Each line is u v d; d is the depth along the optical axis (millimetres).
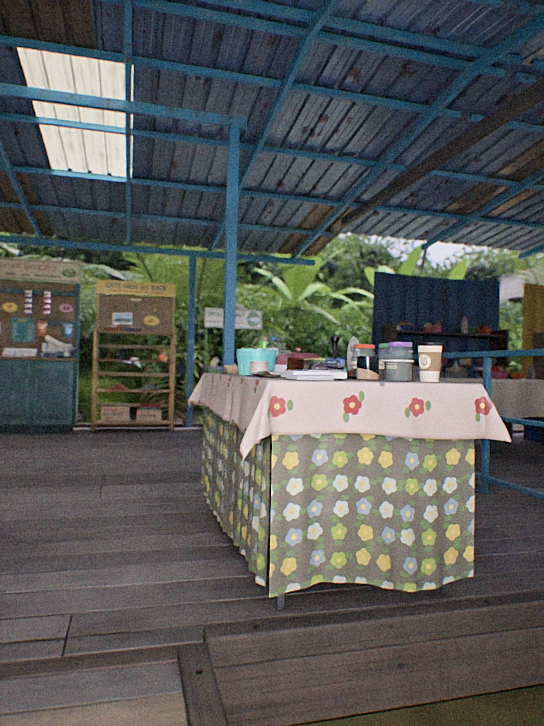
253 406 1788
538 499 3392
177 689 1302
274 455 1674
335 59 3600
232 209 3982
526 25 3033
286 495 1683
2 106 4096
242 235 6904
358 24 3211
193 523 2702
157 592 1867
